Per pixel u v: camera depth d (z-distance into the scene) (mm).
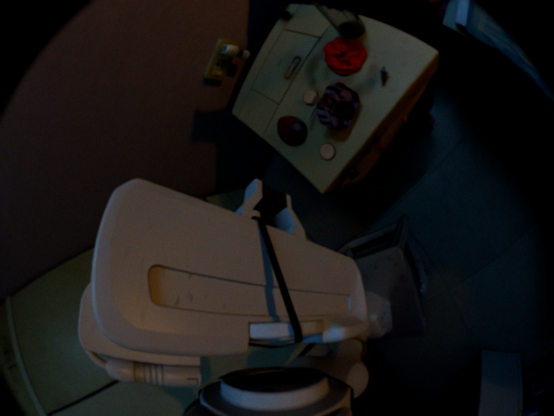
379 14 210
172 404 481
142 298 51
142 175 651
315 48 304
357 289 152
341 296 137
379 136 391
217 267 77
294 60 360
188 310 61
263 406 58
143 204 62
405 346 1025
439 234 706
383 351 1179
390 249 498
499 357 395
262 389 68
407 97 268
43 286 336
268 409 57
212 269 75
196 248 73
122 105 333
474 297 608
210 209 85
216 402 61
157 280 59
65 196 354
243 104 551
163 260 62
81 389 251
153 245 61
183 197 77
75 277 507
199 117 629
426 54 151
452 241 662
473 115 349
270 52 383
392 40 178
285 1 251
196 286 70
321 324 90
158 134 555
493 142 327
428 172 647
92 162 391
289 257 110
